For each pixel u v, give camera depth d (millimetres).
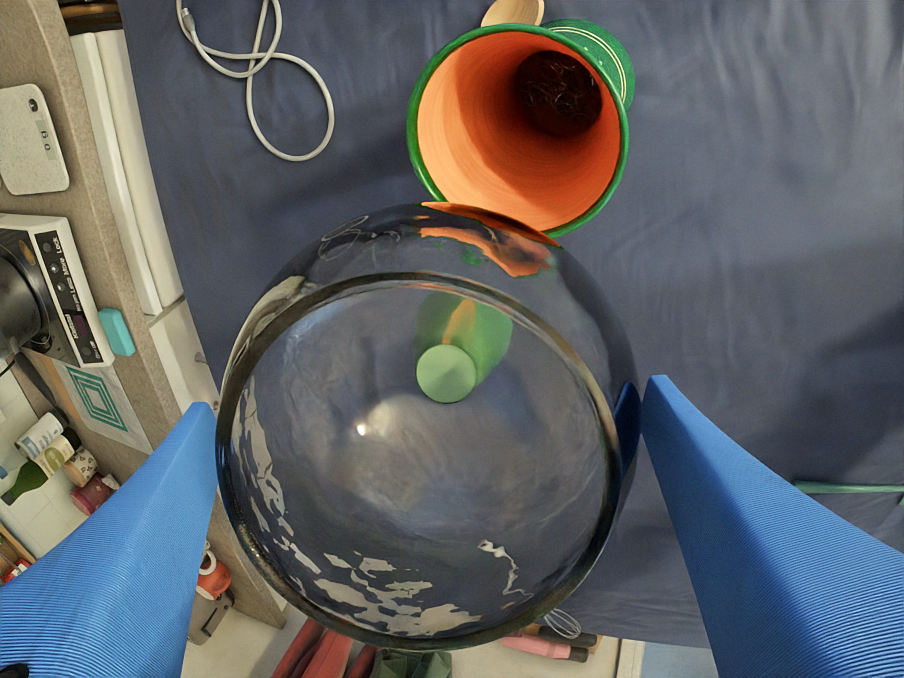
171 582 68
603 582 819
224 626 1388
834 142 379
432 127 264
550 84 414
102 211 679
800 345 496
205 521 84
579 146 331
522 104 441
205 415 90
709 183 442
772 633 52
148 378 844
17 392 994
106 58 606
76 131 595
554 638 1251
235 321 724
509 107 359
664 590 790
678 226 474
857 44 329
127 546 60
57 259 686
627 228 491
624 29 390
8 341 699
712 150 424
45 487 1087
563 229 252
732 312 503
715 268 484
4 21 519
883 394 489
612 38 389
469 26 426
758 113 391
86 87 611
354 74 480
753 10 344
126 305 764
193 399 991
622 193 474
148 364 833
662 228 480
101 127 645
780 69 363
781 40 349
